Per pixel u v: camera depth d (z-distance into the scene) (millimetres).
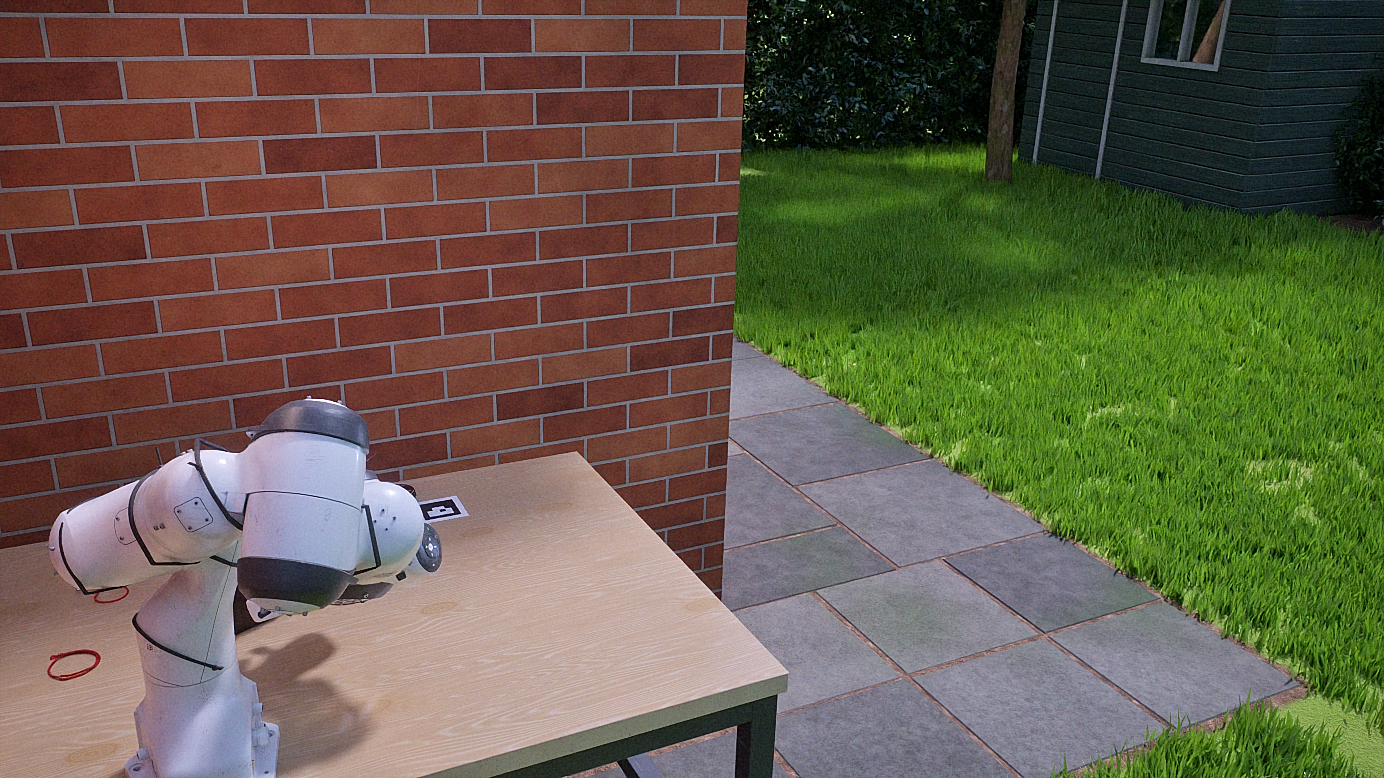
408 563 1285
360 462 1179
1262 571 3427
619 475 2881
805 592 3315
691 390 2892
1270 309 6251
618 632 1805
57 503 2294
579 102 2502
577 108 2504
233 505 1147
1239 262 7325
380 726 1573
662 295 2760
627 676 1697
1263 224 8107
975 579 3406
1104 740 2724
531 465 2372
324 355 2436
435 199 2430
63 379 2221
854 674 2943
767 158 10029
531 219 2543
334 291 2400
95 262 2177
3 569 1929
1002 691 2893
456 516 2152
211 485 1143
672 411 2888
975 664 2999
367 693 1641
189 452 1201
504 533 2096
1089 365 5196
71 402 2242
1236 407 4746
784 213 8017
